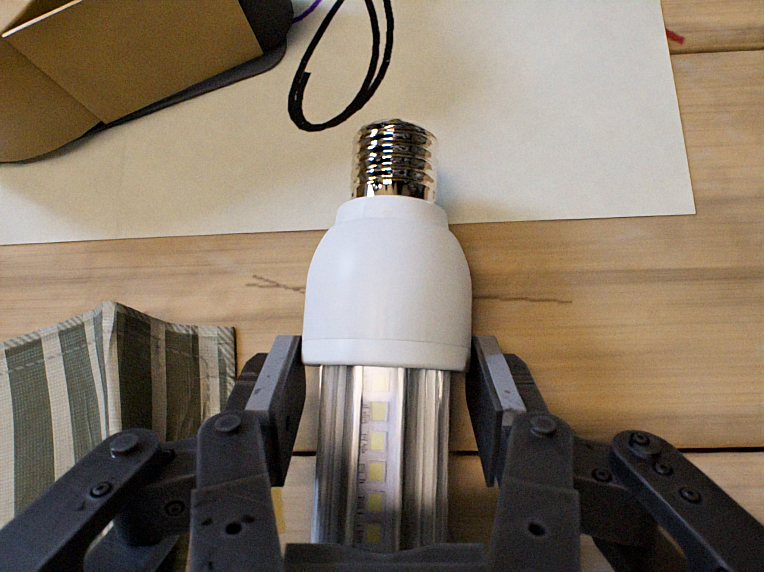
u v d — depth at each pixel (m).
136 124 0.190
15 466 0.162
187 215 0.180
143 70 0.171
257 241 0.176
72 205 0.186
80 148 0.191
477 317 0.163
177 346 0.168
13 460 0.163
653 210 0.165
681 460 0.091
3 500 0.160
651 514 0.085
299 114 0.185
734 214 0.163
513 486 0.079
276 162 0.181
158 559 0.097
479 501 0.152
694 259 0.161
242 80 0.190
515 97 0.178
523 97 0.178
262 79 0.189
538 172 0.171
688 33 0.178
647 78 0.175
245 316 0.171
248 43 0.179
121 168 0.187
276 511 0.156
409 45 0.187
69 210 0.185
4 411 0.169
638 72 0.176
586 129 0.173
